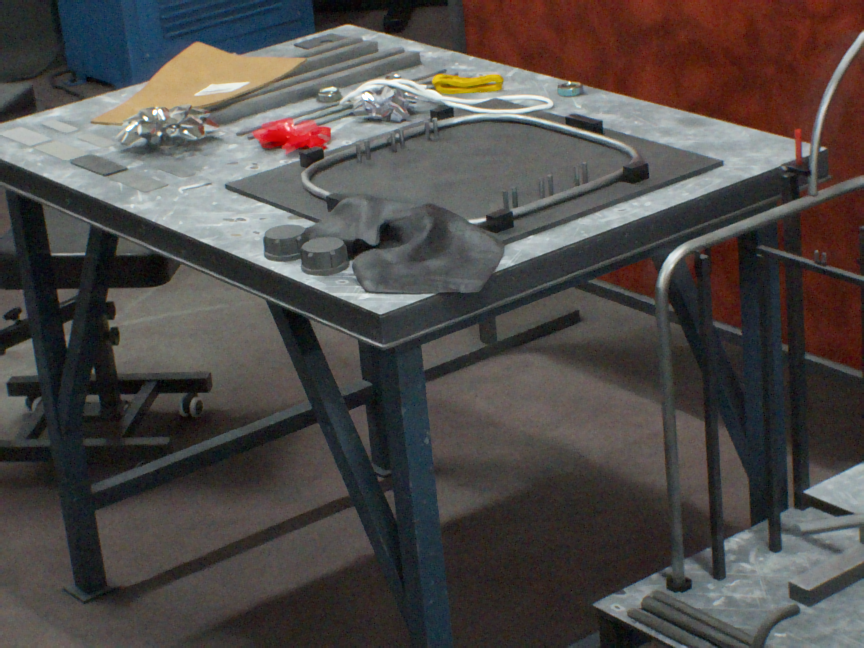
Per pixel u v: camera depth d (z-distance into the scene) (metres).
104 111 3.615
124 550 3.972
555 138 3.257
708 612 2.889
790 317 3.009
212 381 4.610
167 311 4.983
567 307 4.793
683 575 2.941
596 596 3.674
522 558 3.813
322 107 3.511
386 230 2.927
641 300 4.154
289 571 3.846
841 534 3.042
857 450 4.063
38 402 4.510
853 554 2.020
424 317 2.776
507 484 4.068
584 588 3.701
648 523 3.885
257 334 4.815
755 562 2.995
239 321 4.891
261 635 3.659
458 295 2.800
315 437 4.322
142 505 4.126
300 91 3.567
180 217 3.119
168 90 3.654
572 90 3.455
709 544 3.797
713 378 2.852
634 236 2.955
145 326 4.915
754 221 2.855
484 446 4.218
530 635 3.581
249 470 4.217
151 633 3.697
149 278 4.035
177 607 3.768
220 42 6.621
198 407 4.447
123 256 4.025
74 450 3.737
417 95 3.538
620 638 2.932
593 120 3.245
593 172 3.108
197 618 3.729
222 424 4.415
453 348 4.650
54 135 3.522
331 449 3.037
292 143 3.354
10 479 4.277
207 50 3.752
